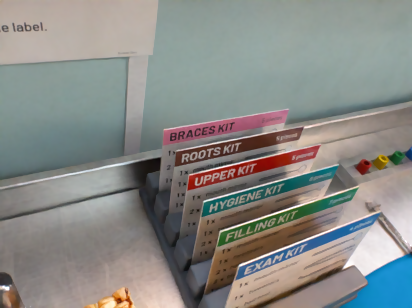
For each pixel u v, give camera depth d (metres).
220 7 0.370
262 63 0.461
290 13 0.419
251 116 0.361
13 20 0.287
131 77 0.383
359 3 0.459
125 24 0.332
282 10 0.410
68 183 0.355
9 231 0.341
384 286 0.385
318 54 0.498
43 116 0.372
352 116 0.526
